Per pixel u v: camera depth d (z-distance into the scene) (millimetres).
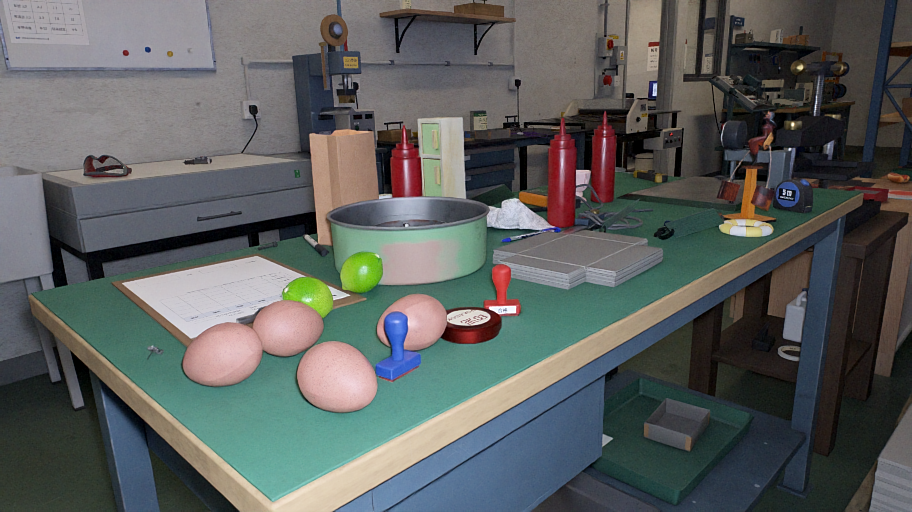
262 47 2987
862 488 1493
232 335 565
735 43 6720
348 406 509
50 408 2258
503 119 4323
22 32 2300
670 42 5885
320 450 479
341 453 475
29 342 2497
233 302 817
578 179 1444
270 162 2520
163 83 2695
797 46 7527
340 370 508
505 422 640
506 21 3841
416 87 3714
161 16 2631
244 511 454
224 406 551
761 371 1935
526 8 4301
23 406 2278
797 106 6767
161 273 963
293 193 2534
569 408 835
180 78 2742
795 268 2472
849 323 1738
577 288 847
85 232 2013
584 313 753
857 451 1864
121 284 911
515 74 4297
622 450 1575
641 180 1782
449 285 875
